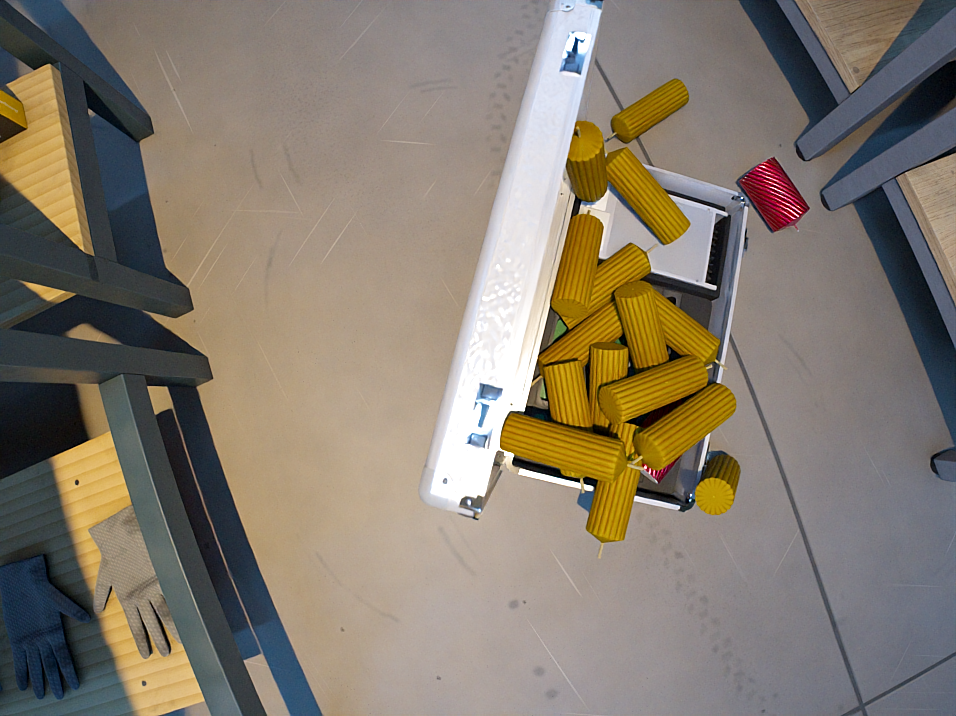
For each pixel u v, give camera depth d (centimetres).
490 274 34.0
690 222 61.1
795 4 59.9
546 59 35.8
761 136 73.1
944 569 65.5
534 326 58.6
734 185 72.1
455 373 33.3
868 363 69.1
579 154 47.2
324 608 65.5
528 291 33.4
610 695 64.1
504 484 67.5
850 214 71.7
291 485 67.4
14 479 55.6
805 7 58.3
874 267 70.8
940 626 64.6
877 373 68.9
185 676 53.0
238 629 65.1
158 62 75.0
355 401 68.7
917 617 64.8
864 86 55.1
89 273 48.7
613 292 60.7
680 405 54.6
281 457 67.8
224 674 45.7
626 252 59.9
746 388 68.8
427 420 68.4
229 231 71.5
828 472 67.4
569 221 65.2
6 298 48.3
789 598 65.4
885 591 65.3
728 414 54.1
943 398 68.5
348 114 73.4
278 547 66.4
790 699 63.7
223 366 69.2
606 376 57.2
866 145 73.1
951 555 65.8
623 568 66.1
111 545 53.4
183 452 67.9
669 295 66.1
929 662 64.0
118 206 72.1
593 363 58.0
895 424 68.1
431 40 74.9
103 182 72.6
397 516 67.0
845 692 63.7
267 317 70.0
